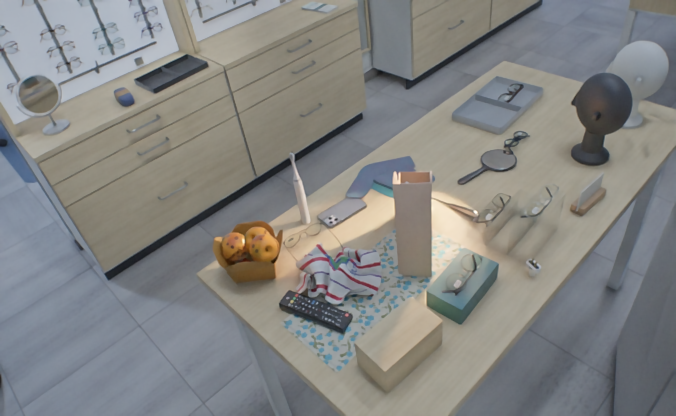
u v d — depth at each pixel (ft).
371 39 12.820
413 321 3.712
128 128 7.863
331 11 9.850
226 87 8.801
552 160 5.380
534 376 6.687
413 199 3.820
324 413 6.653
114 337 8.002
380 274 4.357
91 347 7.904
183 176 8.940
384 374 3.468
